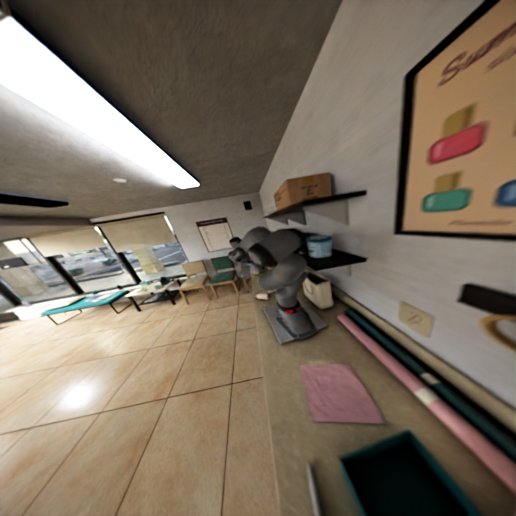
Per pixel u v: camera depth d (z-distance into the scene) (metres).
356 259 0.544
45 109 0.501
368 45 0.336
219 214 2.510
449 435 0.304
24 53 0.331
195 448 0.759
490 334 0.244
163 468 0.711
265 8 0.351
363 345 0.530
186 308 2.215
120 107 0.539
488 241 0.254
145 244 2.608
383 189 0.404
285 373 0.479
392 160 0.360
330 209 0.548
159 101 0.542
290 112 0.713
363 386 0.409
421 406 0.352
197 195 1.999
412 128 0.301
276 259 0.386
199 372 1.168
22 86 0.392
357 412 0.360
